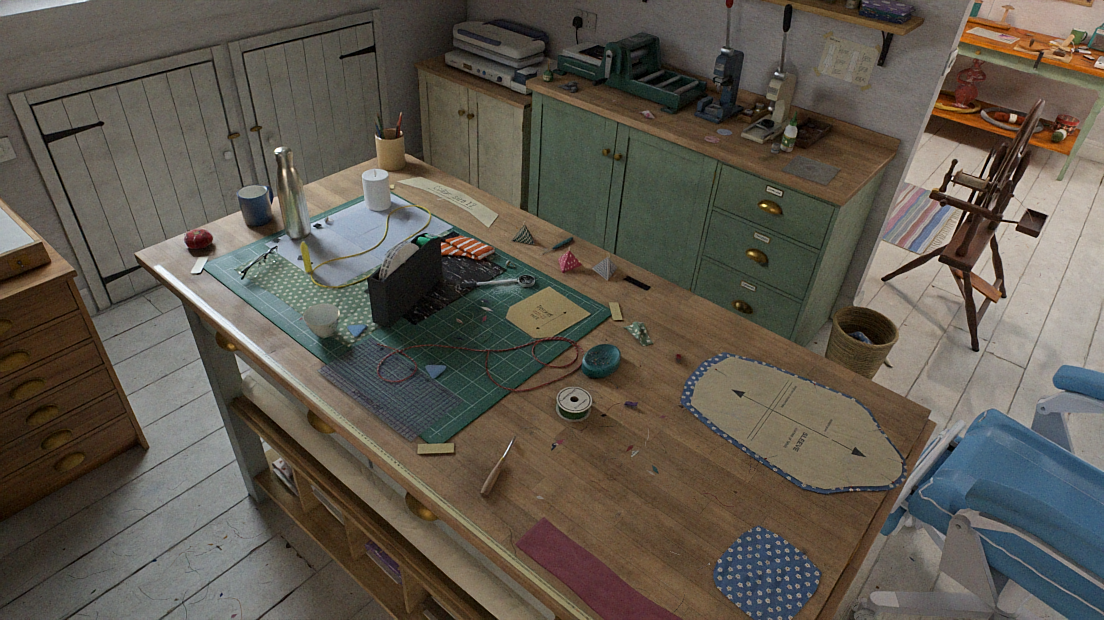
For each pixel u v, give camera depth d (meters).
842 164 2.639
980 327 3.305
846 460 1.400
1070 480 1.851
